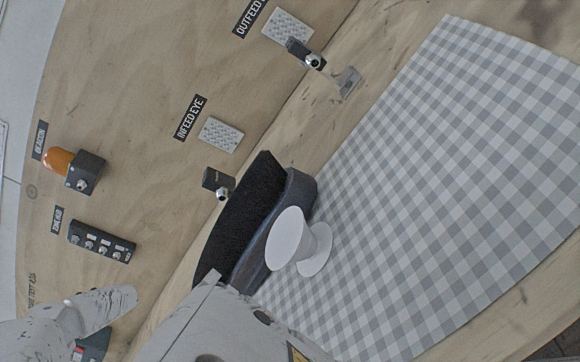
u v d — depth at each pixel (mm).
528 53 161
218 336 60
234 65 458
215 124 500
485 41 195
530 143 144
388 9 340
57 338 66
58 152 459
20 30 571
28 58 613
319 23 438
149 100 469
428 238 179
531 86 153
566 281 106
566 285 106
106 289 104
